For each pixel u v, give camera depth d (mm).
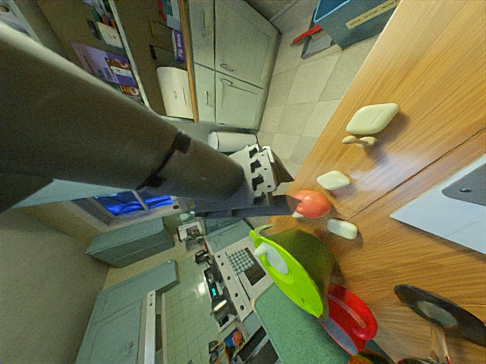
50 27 572
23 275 877
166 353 1117
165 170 51
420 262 172
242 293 1188
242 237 1866
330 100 748
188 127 1202
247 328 1020
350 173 213
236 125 1146
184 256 1948
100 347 987
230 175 78
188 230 1739
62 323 1007
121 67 629
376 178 187
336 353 345
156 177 60
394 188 179
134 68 642
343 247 258
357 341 203
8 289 793
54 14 568
